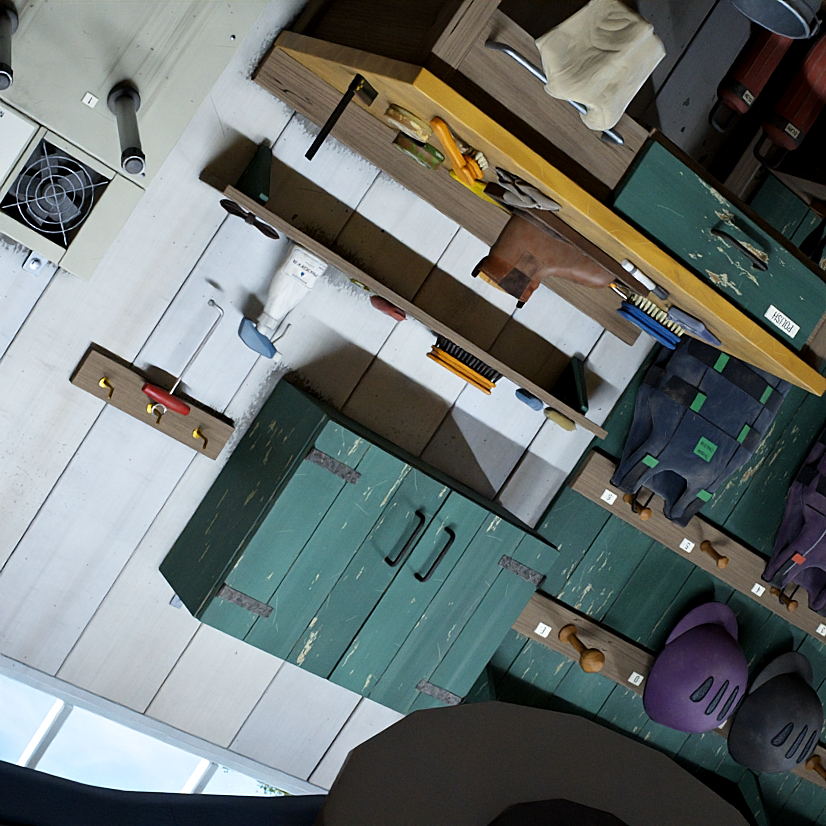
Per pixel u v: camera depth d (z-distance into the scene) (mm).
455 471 3031
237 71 2588
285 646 2711
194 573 2702
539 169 2263
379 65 2241
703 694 3209
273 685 3003
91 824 65
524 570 2886
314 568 2687
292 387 2752
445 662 2876
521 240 2546
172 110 2453
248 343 2659
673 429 3050
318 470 2630
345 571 2717
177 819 68
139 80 2414
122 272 2611
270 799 73
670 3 2913
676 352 3039
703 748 3555
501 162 2316
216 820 69
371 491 2689
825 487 3302
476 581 2848
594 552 3224
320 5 2552
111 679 2844
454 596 2837
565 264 2587
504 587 2880
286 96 2616
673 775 77
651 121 2977
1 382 2577
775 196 3143
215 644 2917
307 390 2835
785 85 3019
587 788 74
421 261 2854
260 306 2742
